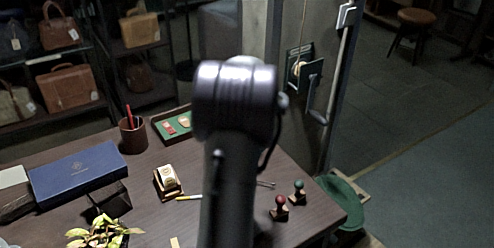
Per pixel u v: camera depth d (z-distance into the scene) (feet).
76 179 3.028
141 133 3.384
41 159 3.407
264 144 1.167
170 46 8.040
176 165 3.387
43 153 3.471
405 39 12.593
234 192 1.106
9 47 6.435
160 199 3.065
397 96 9.751
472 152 8.036
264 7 3.553
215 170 1.085
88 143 3.599
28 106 7.166
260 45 3.844
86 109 7.725
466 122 8.902
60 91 7.353
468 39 11.152
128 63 8.445
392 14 13.537
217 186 1.095
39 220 2.870
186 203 3.038
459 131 8.616
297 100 4.397
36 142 7.967
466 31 12.050
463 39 12.219
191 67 10.420
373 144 8.178
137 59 8.450
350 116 8.994
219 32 7.931
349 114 9.059
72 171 3.099
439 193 7.070
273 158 3.492
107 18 7.689
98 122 8.572
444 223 6.512
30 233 2.775
